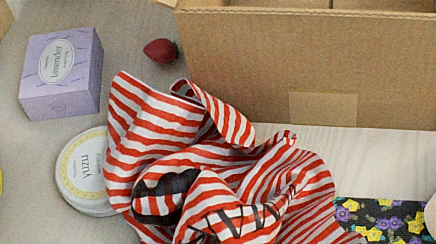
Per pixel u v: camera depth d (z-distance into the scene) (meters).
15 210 0.482
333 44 0.409
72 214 0.473
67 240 0.461
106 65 0.556
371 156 0.464
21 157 0.511
